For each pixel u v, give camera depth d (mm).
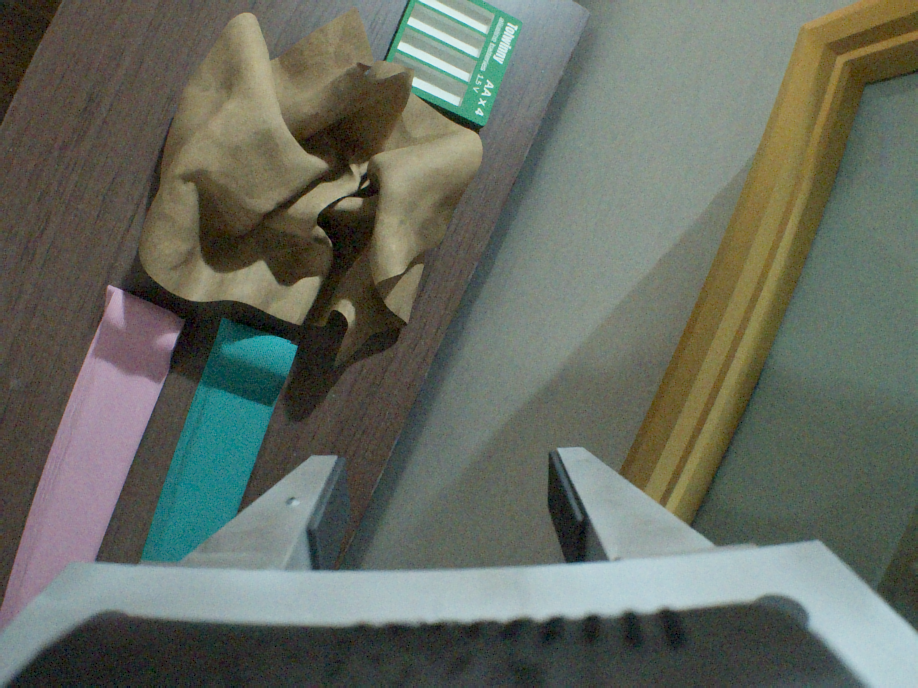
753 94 205
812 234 142
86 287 310
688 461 143
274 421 356
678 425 149
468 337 393
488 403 318
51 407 313
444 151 298
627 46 341
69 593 57
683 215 220
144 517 340
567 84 420
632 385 208
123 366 321
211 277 299
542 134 426
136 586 59
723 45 238
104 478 327
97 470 325
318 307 348
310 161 272
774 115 158
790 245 140
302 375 357
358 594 59
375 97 279
